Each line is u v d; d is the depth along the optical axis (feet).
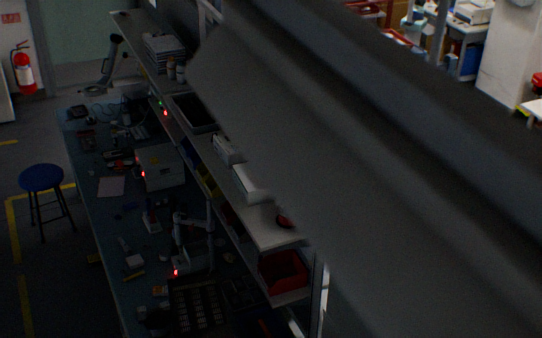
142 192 11.667
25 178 13.515
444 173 1.700
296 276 7.976
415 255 1.660
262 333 8.918
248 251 8.706
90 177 12.018
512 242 1.465
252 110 2.430
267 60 2.489
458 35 22.793
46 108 19.363
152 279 9.770
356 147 1.967
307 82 2.191
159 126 13.718
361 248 1.796
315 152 2.086
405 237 1.704
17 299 12.694
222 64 2.716
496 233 1.491
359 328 7.865
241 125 2.443
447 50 21.784
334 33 2.126
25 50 18.796
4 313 12.372
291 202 2.076
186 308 7.676
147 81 21.149
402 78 1.818
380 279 1.709
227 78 2.645
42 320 12.254
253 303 9.346
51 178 13.545
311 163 2.080
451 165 1.693
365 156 1.927
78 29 19.663
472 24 19.769
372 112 1.977
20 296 12.761
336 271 1.832
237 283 9.693
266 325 9.045
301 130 2.179
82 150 12.808
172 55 10.758
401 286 1.654
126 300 9.382
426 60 1.925
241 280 9.786
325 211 1.951
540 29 17.935
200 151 8.857
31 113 19.073
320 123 2.146
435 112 1.704
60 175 13.656
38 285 13.040
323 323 8.991
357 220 1.846
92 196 11.515
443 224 1.624
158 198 11.528
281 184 2.145
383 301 1.675
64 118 13.877
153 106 12.130
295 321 8.868
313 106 2.191
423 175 1.688
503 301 1.464
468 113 1.646
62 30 19.459
